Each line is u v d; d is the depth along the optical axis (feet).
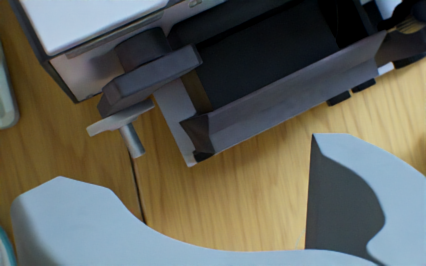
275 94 0.972
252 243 1.546
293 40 1.054
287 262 0.501
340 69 1.015
